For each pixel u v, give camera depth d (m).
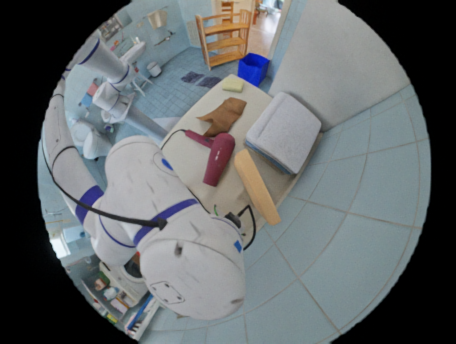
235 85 0.465
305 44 0.179
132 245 0.104
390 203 0.063
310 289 0.098
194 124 0.491
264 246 0.314
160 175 0.112
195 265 0.063
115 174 0.089
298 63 0.265
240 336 0.064
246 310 0.136
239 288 0.060
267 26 1.663
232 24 0.780
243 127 0.494
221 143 0.406
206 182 0.410
